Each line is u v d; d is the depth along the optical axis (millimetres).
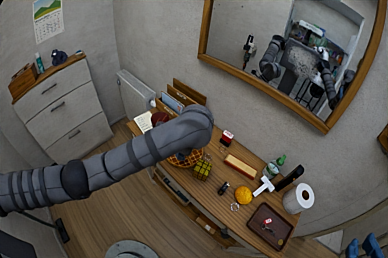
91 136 1276
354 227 763
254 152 670
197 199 495
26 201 107
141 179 1302
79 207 944
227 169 596
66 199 203
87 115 1125
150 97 982
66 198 203
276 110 487
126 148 274
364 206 284
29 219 371
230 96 607
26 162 724
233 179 567
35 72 536
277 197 522
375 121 208
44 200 150
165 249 905
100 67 1179
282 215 467
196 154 609
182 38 608
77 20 687
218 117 727
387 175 178
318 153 426
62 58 702
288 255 877
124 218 1015
